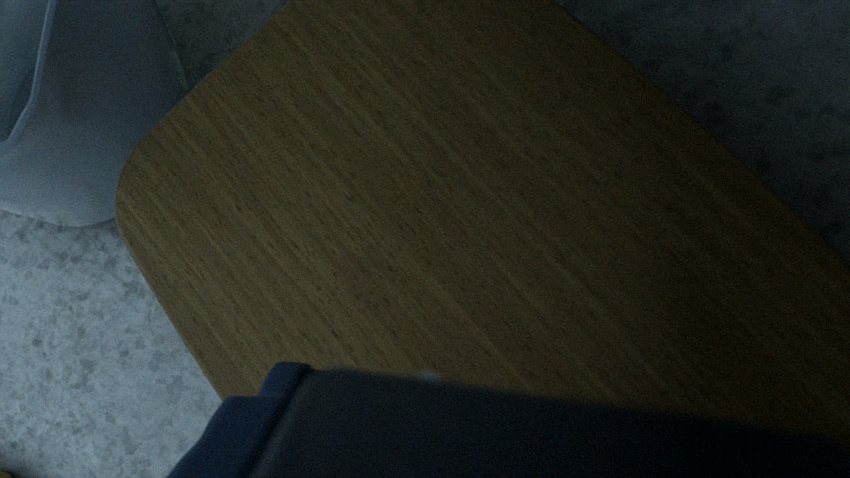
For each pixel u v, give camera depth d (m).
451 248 0.179
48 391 0.294
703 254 0.158
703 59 0.212
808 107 0.201
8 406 0.301
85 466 0.285
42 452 0.293
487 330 0.174
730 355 0.155
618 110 0.166
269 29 0.201
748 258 0.155
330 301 0.190
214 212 0.204
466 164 0.178
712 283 0.157
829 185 0.198
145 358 0.278
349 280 0.188
